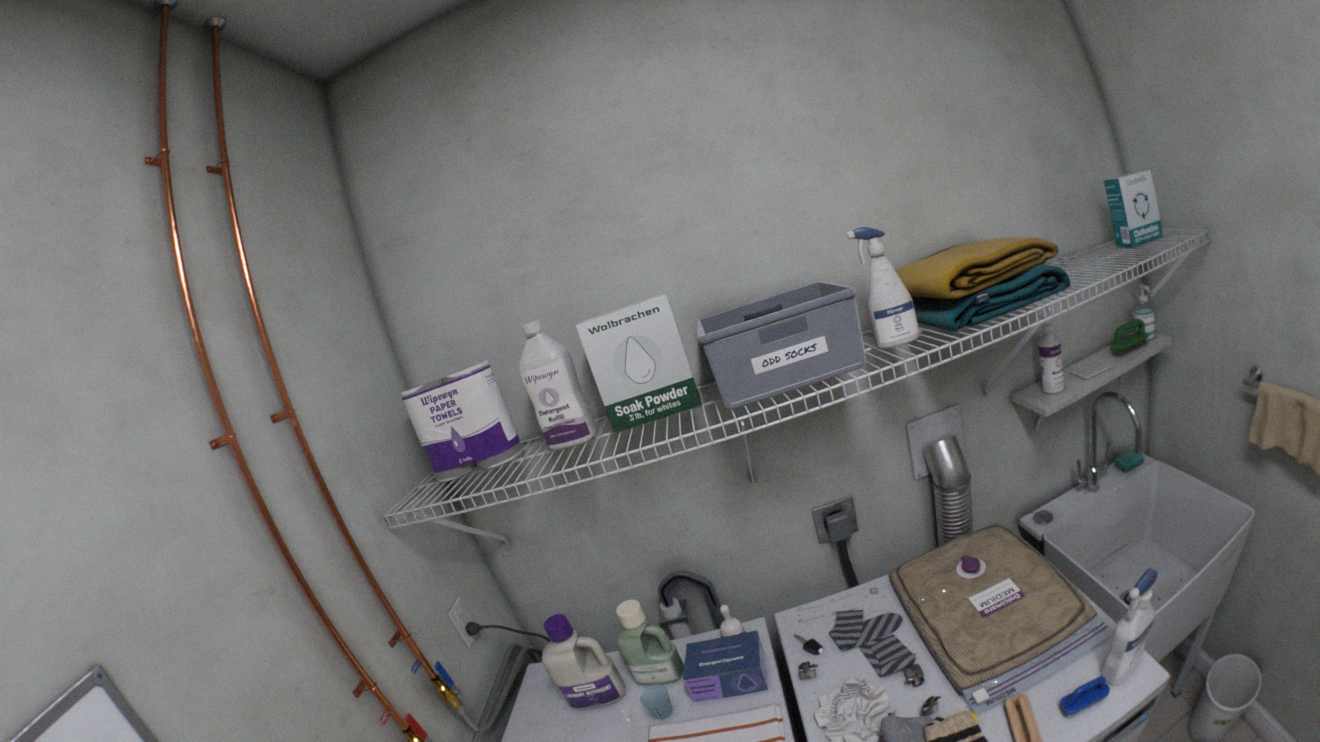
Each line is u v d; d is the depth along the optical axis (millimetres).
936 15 928
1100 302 1030
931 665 735
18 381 223
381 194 1080
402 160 1063
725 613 1011
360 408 949
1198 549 736
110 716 191
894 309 852
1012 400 1085
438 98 1033
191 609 397
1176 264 789
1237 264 601
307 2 698
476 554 1206
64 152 294
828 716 709
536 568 1239
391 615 762
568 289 1102
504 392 1153
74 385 314
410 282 1116
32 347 251
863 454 1139
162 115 468
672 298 1095
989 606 748
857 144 1010
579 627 1271
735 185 1044
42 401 258
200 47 571
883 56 964
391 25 935
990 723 541
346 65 1002
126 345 414
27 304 245
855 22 952
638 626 953
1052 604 658
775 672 896
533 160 1053
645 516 1193
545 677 1086
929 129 990
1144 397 1067
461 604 1038
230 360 621
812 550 1192
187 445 491
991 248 835
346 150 1062
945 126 985
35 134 231
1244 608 536
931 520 1165
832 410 1123
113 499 338
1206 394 794
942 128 987
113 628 264
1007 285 783
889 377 1102
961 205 1018
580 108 1027
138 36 402
